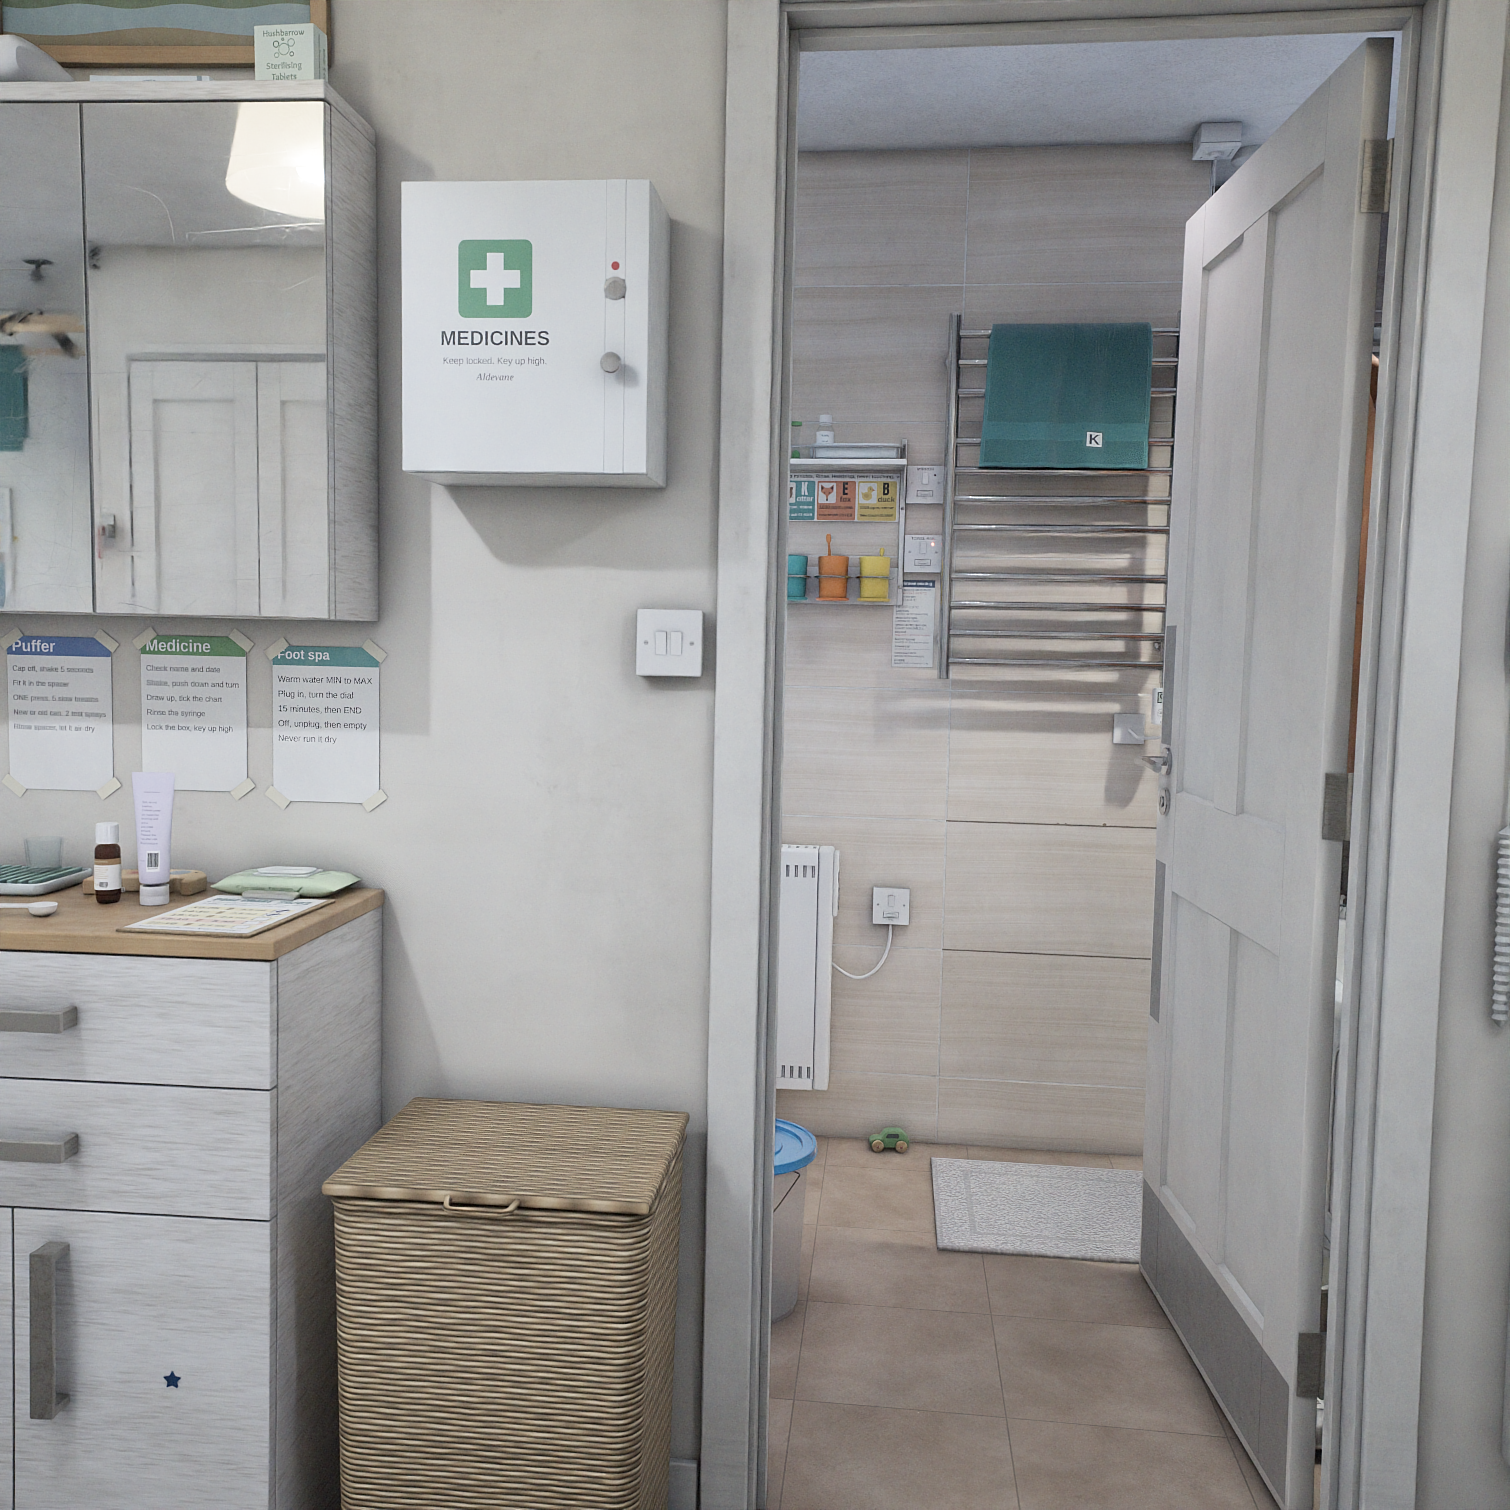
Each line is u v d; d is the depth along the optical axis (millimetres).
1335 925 1870
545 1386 1570
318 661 1862
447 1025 1884
